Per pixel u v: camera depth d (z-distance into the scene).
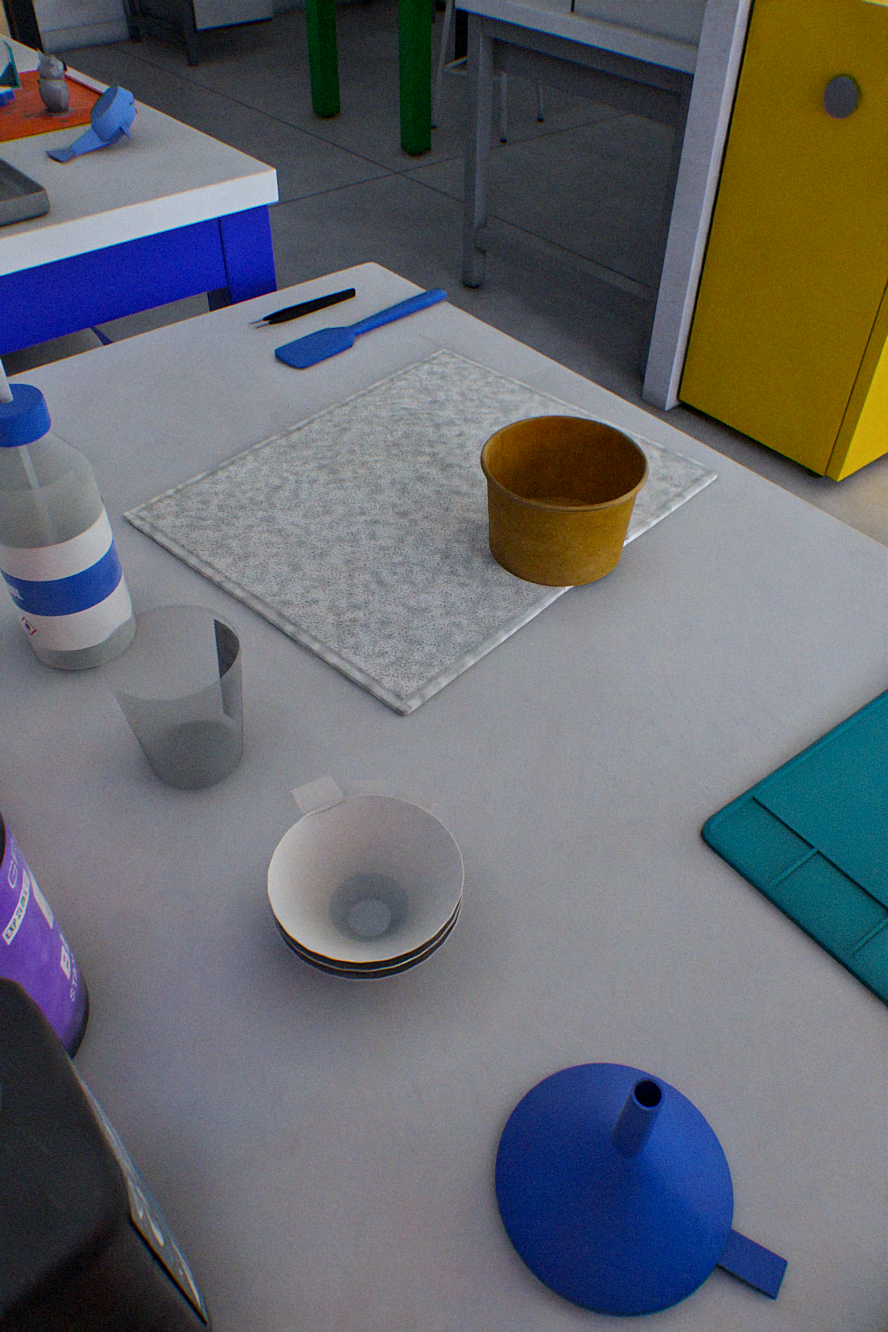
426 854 0.481
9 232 0.886
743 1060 0.453
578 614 0.672
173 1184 0.413
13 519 0.542
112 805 0.554
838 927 0.500
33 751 0.581
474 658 0.634
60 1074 0.283
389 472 0.783
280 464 0.790
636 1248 0.375
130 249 0.962
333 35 3.854
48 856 0.529
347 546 0.716
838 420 2.062
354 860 0.491
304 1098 0.439
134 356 0.926
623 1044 0.458
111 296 0.976
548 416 0.705
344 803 0.489
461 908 0.509
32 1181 0.255
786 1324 0.378
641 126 4.017
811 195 1.884
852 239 1.860
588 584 0.694
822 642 0.654
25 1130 0.261
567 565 0.669
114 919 0.502
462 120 4.045
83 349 1.127
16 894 0.378
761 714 0.608
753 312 2.108
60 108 1.120
